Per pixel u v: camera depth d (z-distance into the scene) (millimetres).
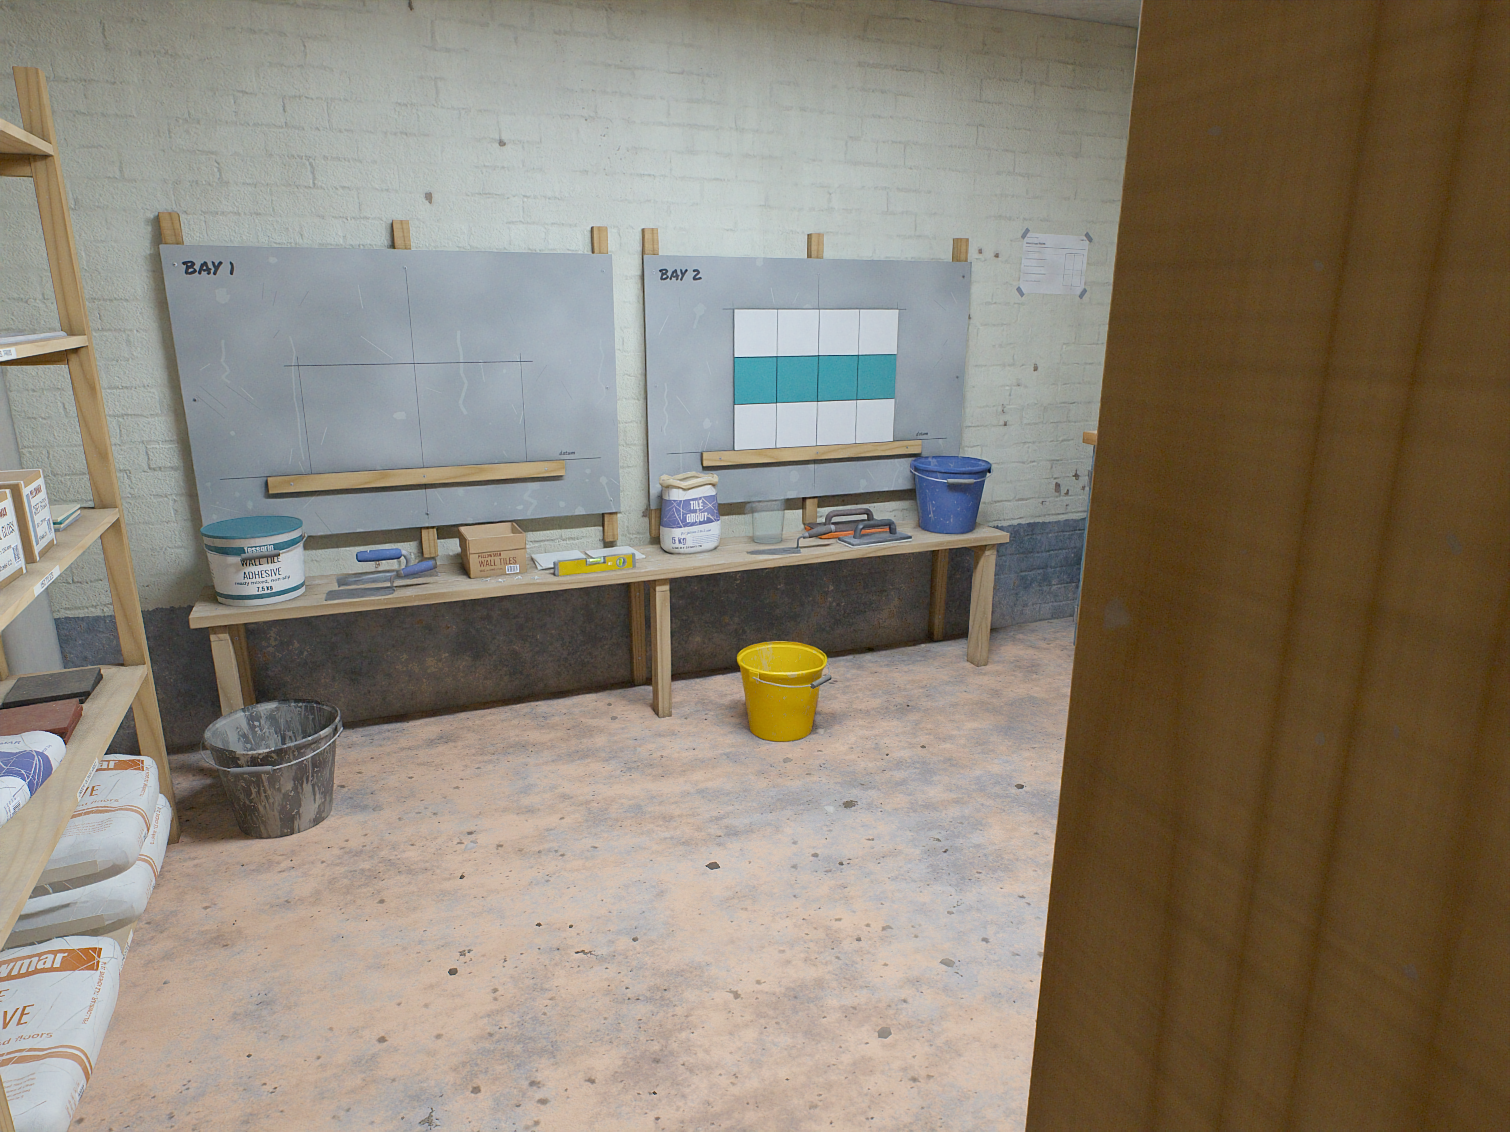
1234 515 176
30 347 1655
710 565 2972
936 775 2705
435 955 1955
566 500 3062
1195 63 174
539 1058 1692
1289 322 162
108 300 2515
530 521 3087
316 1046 1716
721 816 2486
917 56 3177
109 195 2459
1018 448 3738
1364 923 160
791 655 3056
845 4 3044
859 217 3245
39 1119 1341
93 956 1660
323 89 2575
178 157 2493
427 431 2849
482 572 2815
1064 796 229
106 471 2096
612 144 2888
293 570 2599
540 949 1975
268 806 2333
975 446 3660
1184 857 195
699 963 1935
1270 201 163
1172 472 188
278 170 2584
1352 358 152
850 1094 1618
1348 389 153
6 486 1632
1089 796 220
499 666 3171
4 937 1293
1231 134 168
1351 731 159
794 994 1850
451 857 2298
